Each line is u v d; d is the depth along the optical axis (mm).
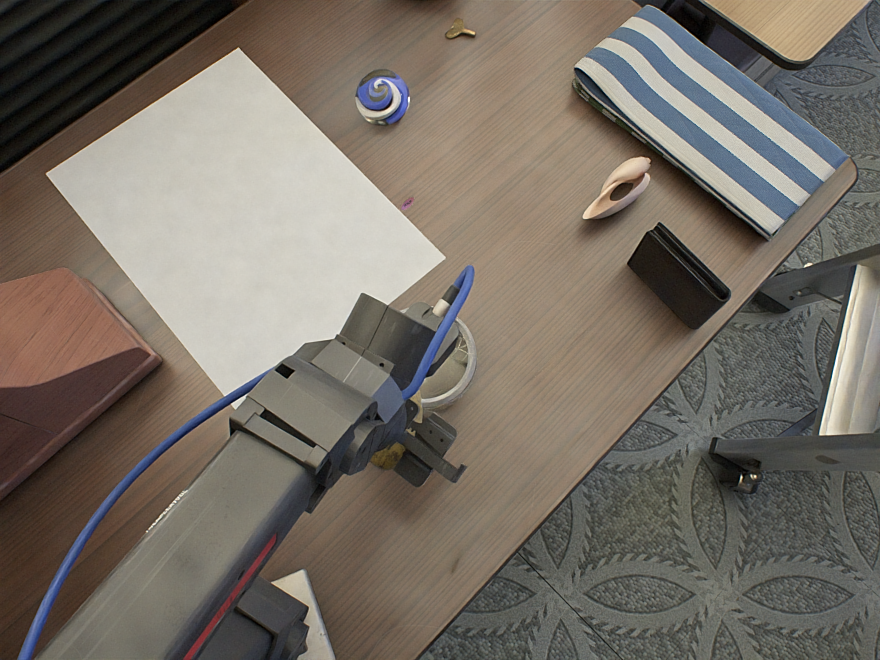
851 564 1401
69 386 668
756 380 1535
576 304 799
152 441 741
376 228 831
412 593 690
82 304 715
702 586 1385
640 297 803
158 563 328
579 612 1367
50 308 694
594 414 754
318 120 885
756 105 858
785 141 840
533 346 781
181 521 344
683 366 774
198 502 351
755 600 1377
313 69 913
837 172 864
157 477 727
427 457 569
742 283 810
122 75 1024
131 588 319
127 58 1011
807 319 1587
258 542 348
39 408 656
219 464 367
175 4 1008
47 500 718
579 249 824
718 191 817
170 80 905
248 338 782
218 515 349
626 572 1393
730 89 866
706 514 1434
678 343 783
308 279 807
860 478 1462
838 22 947
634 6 954
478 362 774
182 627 313
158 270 810
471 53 924
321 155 866
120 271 810
